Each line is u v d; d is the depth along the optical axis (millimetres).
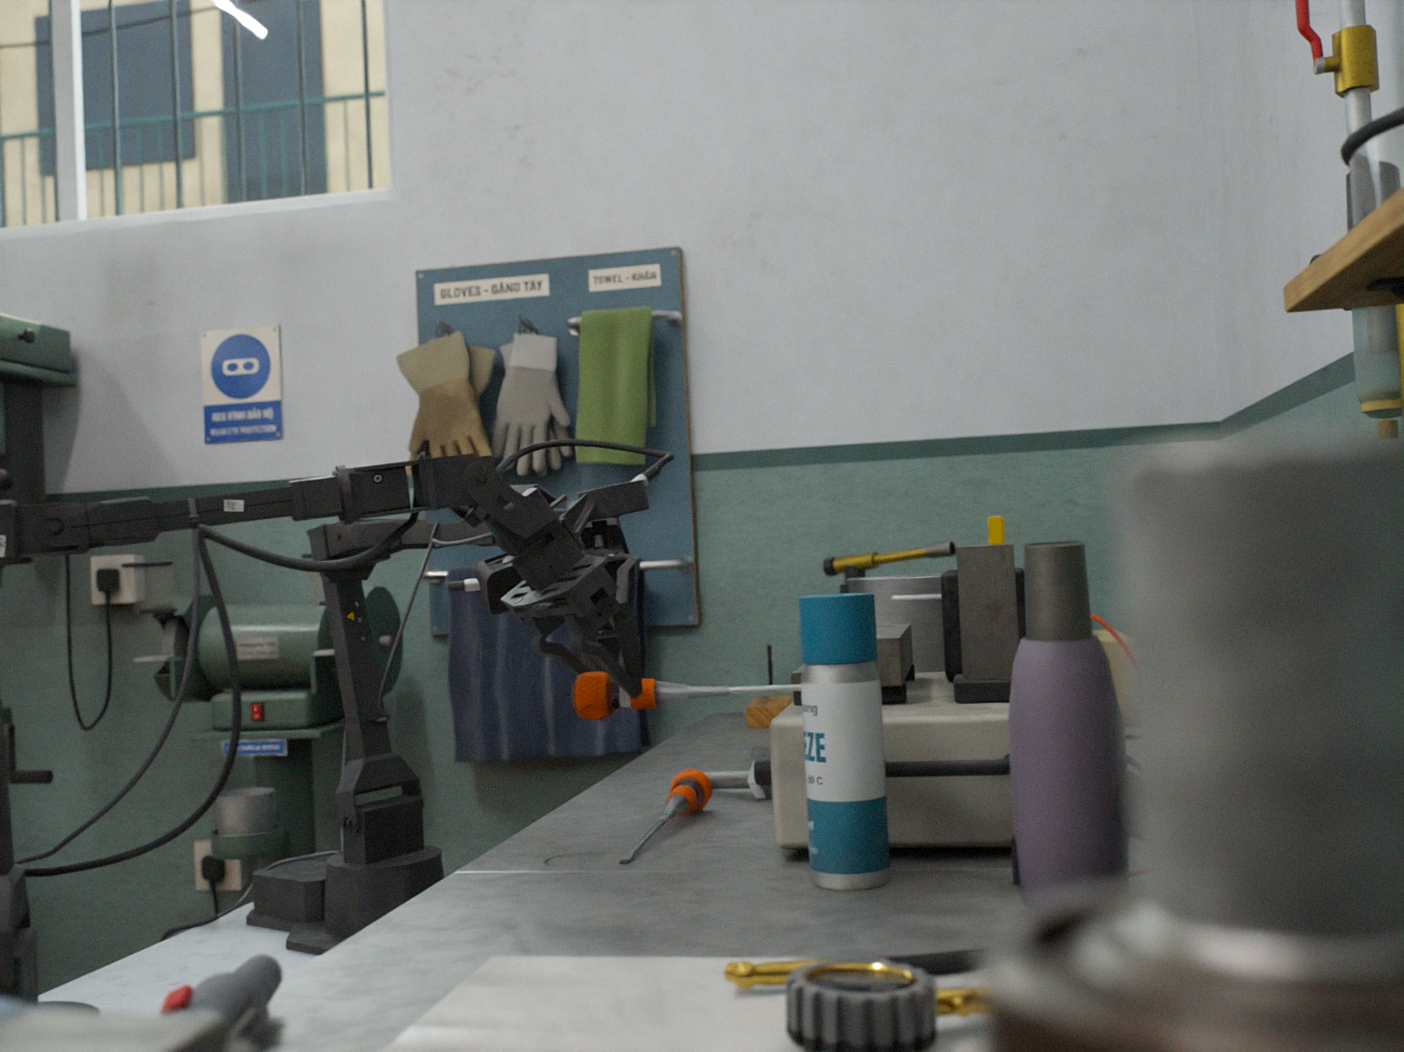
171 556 2447
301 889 1538
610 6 2316
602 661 1083
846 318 2232
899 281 2217
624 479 2276
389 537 1069
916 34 2220
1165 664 171
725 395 2267
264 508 1022
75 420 2487
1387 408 1087
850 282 2232
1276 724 162
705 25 2285
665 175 2293
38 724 2489
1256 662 163
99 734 2466
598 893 1004
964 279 2198
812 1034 641
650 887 1015
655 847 1161
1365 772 160
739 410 2262
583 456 2228
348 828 1483
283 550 2407
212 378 2435
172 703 2441
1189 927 169
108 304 2480
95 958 2459
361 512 1052
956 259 2201
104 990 1337
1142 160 2151
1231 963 164
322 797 2384
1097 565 2152
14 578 2504
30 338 2300
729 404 2265
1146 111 2151
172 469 2450
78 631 2478
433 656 2352
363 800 2370
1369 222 760
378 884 1457
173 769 2438
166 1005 642
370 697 1534
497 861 1134
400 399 2372
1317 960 159
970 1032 671
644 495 1139
